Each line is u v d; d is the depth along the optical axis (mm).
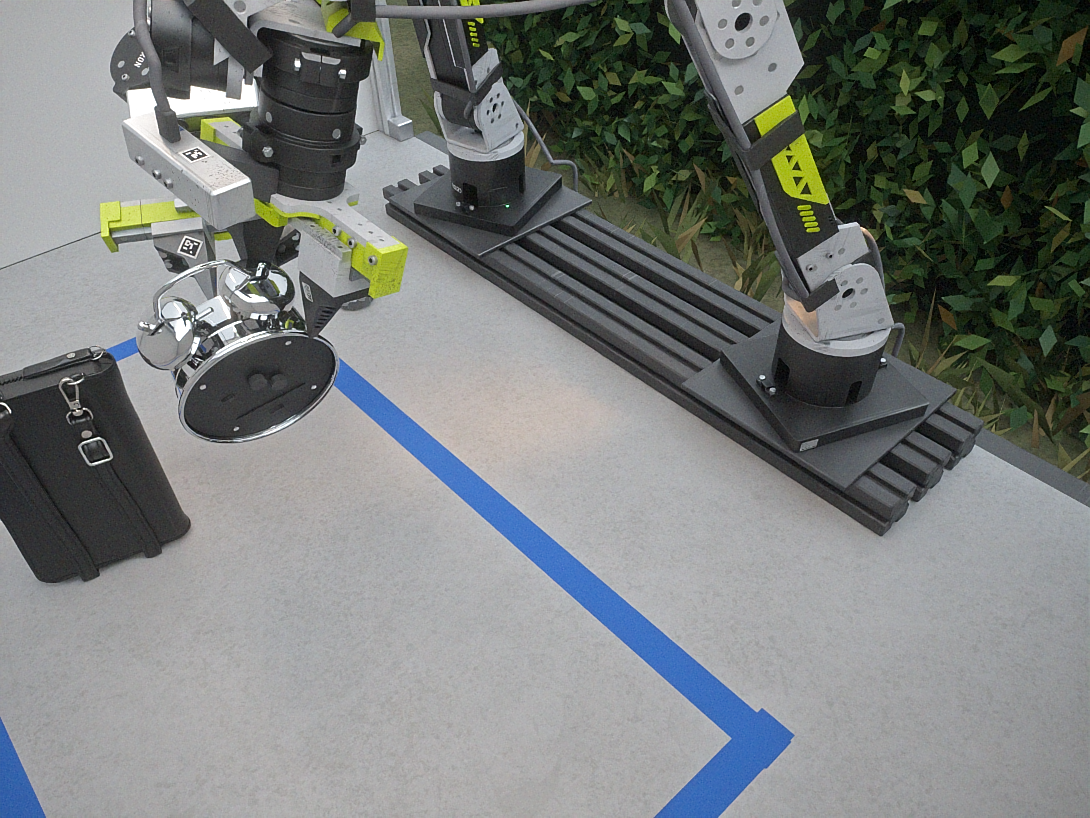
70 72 1031
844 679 656
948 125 2232
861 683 653
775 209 636
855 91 2386
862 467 753
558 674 663
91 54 1036
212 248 687
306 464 831
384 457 836
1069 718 630
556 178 1111
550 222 1067
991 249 2170
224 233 709
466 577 731
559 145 3208
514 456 834
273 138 508
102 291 1049
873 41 2283
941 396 818
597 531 765
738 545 751
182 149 480
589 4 2763
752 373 824
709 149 2900
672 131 2835
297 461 834
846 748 617
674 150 3027
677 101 2726
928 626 689
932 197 2354
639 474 814
